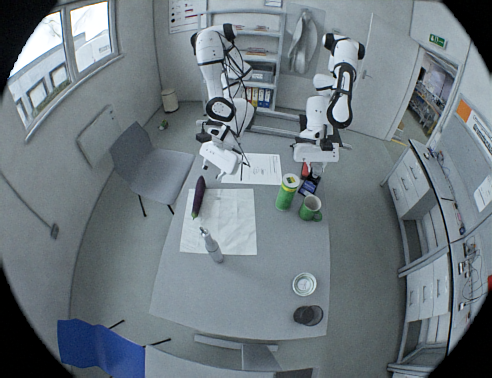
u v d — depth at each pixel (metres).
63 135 0.887
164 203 1.082
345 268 1.290
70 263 0.938
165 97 2.365
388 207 1.679
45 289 0.398
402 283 1.090
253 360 0.557
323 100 0.634
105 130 1.476
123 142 1.056
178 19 1.602
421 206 1.194
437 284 0.529
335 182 1.870
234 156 0.662
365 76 1.783
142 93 2.126
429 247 1.138
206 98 2.781
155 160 1.339
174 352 0.776
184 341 0.867
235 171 0.679
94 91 1.166
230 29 0.564
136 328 0.839
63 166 0.956
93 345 0.317
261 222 0.770
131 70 1.678
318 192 0.878
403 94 1.727
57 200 0.880
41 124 0.537
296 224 0.769
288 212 0.804
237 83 1.007
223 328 0.487
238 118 0.648
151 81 2.250
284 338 0.463
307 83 2.367
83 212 1.297
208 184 0.879
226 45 0.718
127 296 1.013
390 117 2.135
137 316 0.919
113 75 1.376
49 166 0.747
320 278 0.617
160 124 2.411
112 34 1.008
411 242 1.371
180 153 1.364
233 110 0.629
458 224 0.636
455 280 0.351
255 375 0.345
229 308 0.541
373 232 1.493
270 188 0.881
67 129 0.927
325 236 0.733
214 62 0.569
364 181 1.903
